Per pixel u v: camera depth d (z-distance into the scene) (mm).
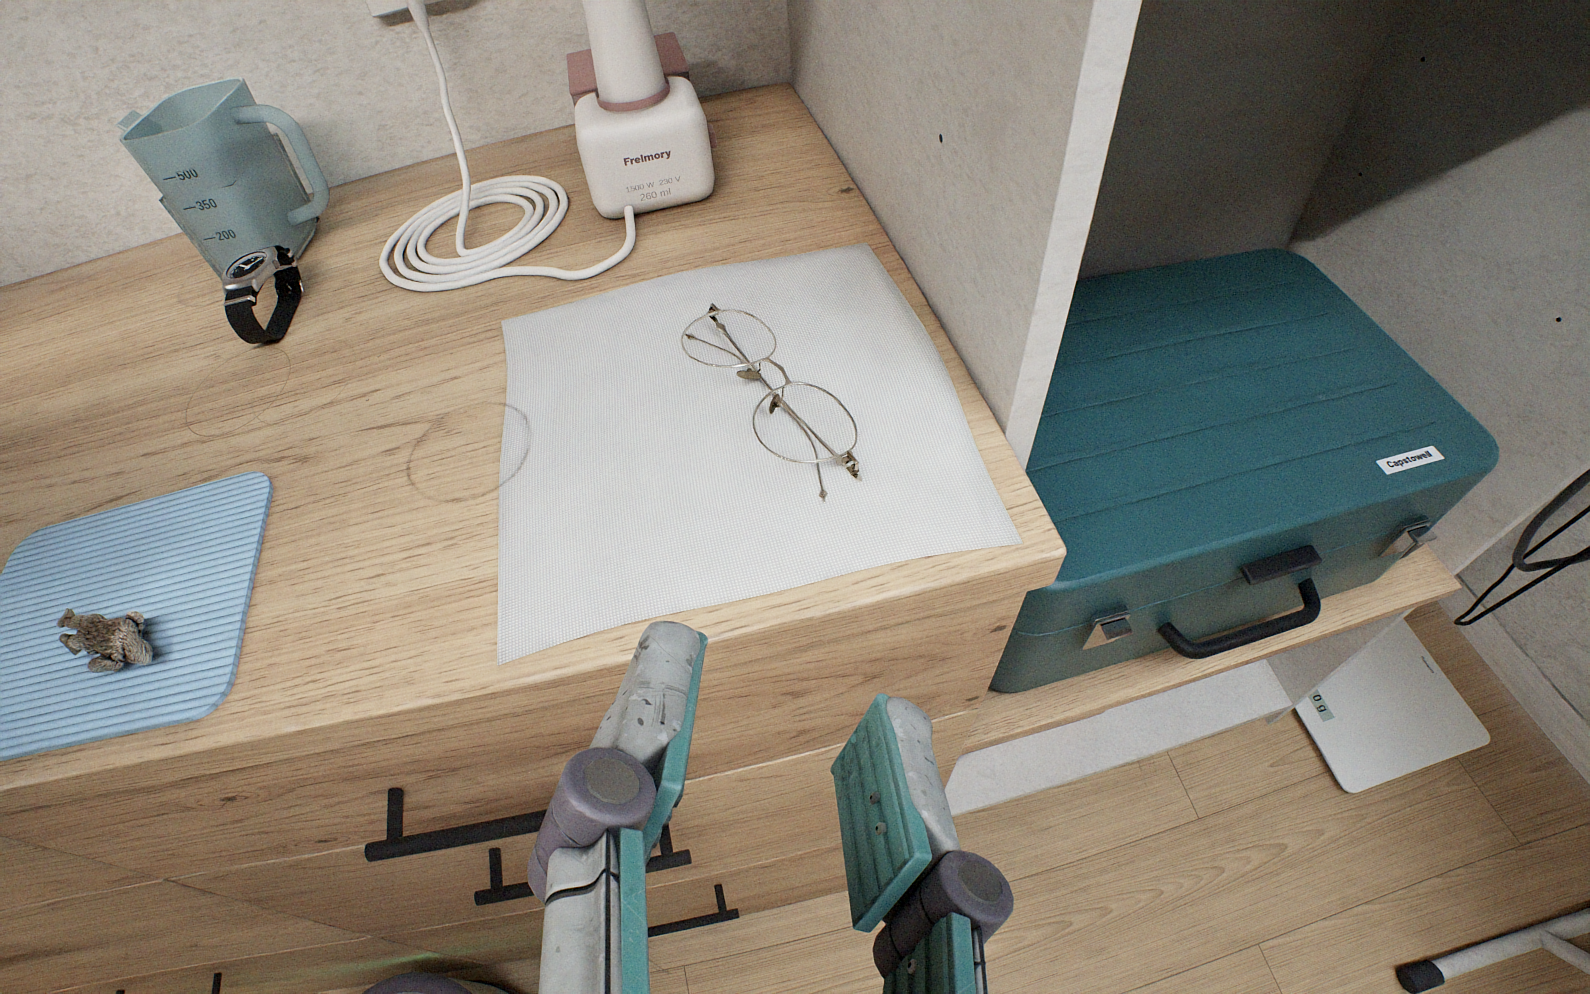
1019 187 291
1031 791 1044
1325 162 792
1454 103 630
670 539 347
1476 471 587
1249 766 1101
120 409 457
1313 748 1102
